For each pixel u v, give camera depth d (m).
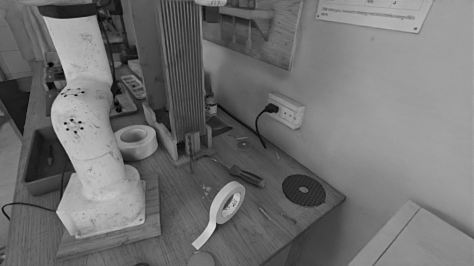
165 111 0.799
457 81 0.348
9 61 2.434
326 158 0.602
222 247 0.446
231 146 0.738
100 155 0.382
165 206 0.523
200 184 0.588
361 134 0.501
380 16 0.404
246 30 0.674
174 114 0.588
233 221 0.498
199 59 0.551
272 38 0.597
